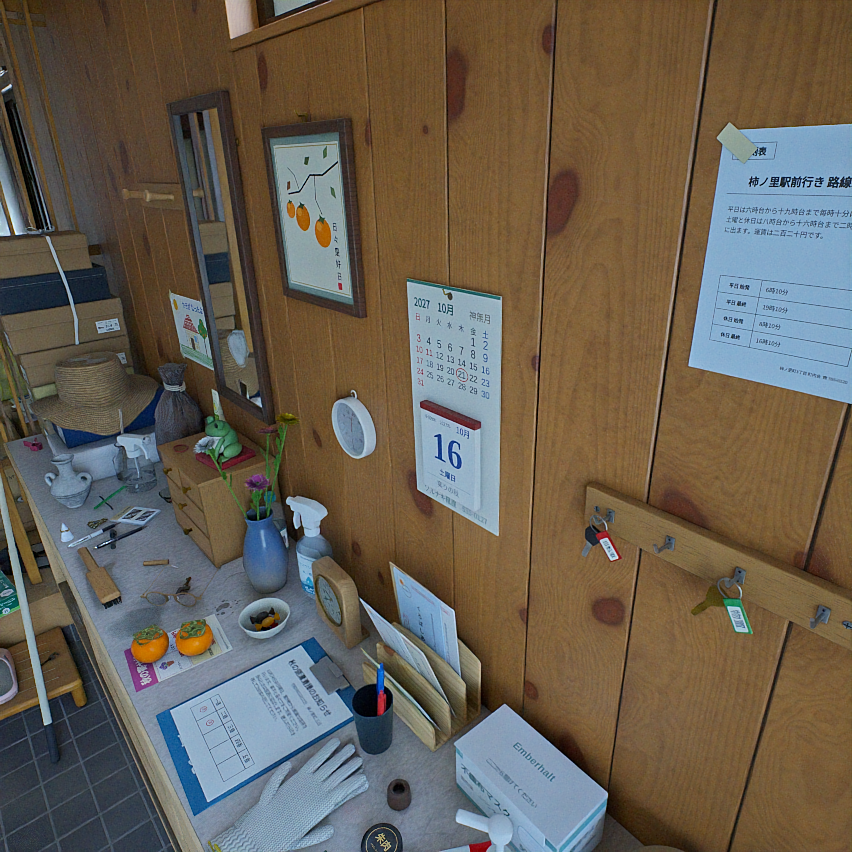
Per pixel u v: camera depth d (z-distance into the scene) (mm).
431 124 773
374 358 1029
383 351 1006
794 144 477
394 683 1007
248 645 1221
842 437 514
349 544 1314
